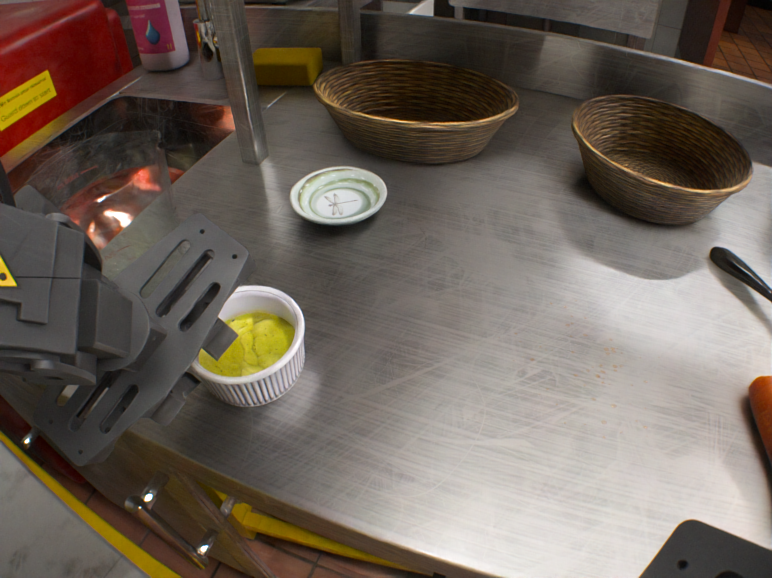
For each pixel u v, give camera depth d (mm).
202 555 648
